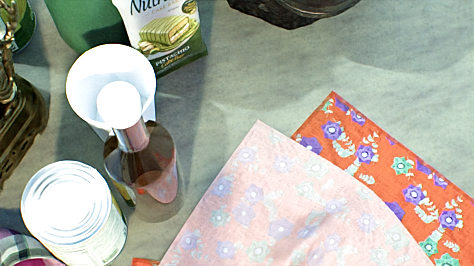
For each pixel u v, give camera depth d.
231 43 0.899
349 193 0.836
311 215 0.828
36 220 0.737
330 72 0.885
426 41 0.893
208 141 0.863
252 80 0.884
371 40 0.896
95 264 0.803
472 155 0.849
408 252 0.816
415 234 0.823
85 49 0.875
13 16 0.735
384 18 0.904
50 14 0.852
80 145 0.866
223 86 0.883
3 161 0.826
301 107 0.872
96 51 0.802
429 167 0.845
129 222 0.837
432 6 0.907
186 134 0.866
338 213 0.819
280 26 0.903
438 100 0.870
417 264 0.812
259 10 0.897
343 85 0.879
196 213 0.836
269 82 0.883
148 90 0.843
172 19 0.779
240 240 0.825
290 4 0.815
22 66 0.898
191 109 0.875
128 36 0.860
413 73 0.881
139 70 0.824
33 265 0.812
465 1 0.908
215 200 0.840
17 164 0.850
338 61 0.889
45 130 0.873
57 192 0.746
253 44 0.898
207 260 0.817
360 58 0.889
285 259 0.788
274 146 0.857
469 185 0.839
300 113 0.870
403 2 0.909
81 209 0.740
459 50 0.888
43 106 0.856
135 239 0.831
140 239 0.831
